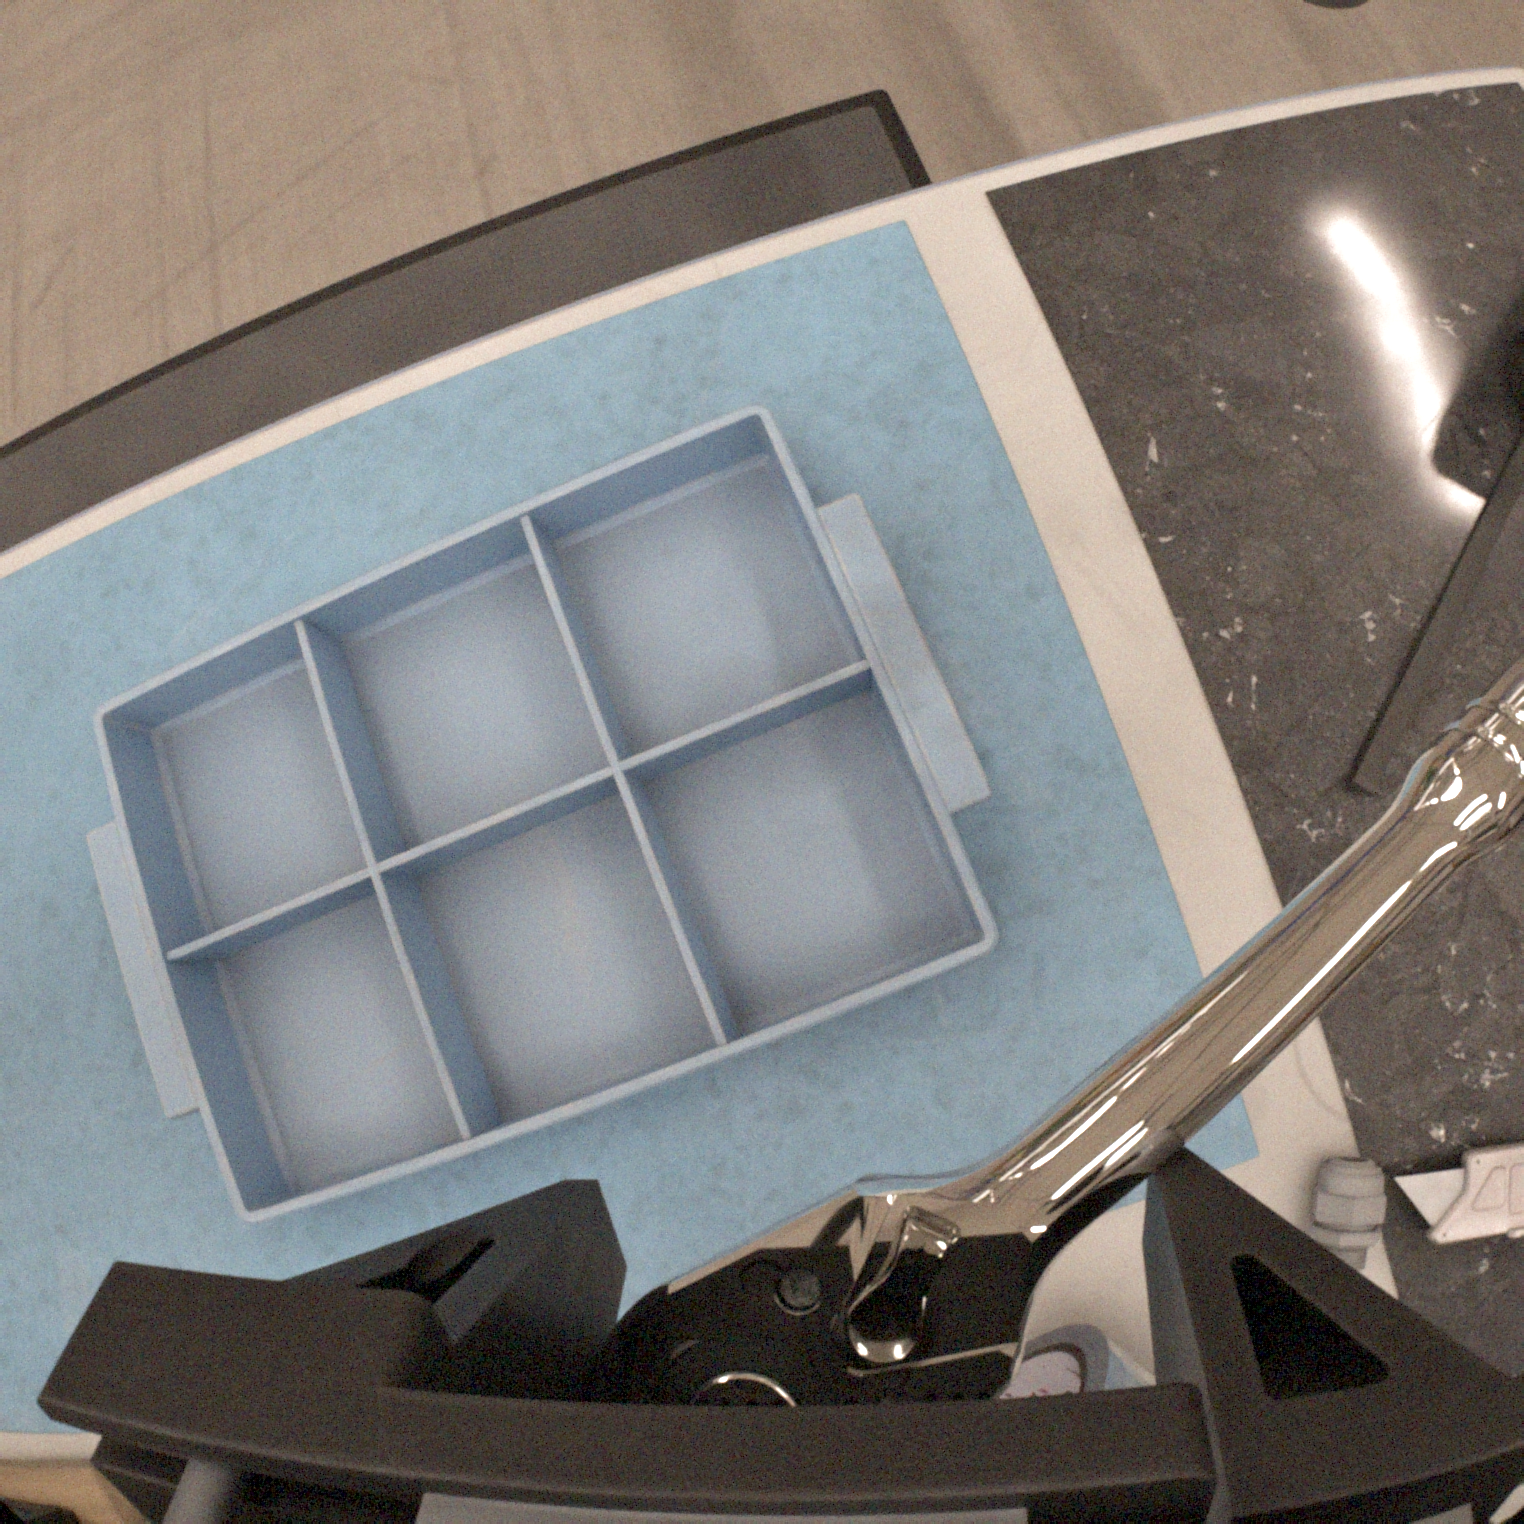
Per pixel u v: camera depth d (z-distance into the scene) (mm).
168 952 342
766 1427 67
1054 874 349
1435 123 379
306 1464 67
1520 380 335
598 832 363
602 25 1542
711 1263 112
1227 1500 78
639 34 1531
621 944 356
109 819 387
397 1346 76
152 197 1589
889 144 1443
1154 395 372
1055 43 1457
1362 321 368
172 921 353
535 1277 103
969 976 347
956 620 366
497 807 368
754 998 349
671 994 352
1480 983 328
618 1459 66
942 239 391
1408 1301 314
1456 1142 321
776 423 346
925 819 351
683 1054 347
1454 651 347
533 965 358
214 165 1583
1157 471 367
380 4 1604
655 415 389
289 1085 360
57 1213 365
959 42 1473
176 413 1496
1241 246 378
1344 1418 81
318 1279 97
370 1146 354
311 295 1509
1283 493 362
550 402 394
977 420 376
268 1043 363
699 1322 109
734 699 365
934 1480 62
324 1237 354
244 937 351
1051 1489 60
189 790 381
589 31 1543
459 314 1467
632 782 344
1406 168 377
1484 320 364
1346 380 366
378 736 376
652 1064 348
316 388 1474
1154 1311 115
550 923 359
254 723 382
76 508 1492
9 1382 356
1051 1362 302
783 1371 107
